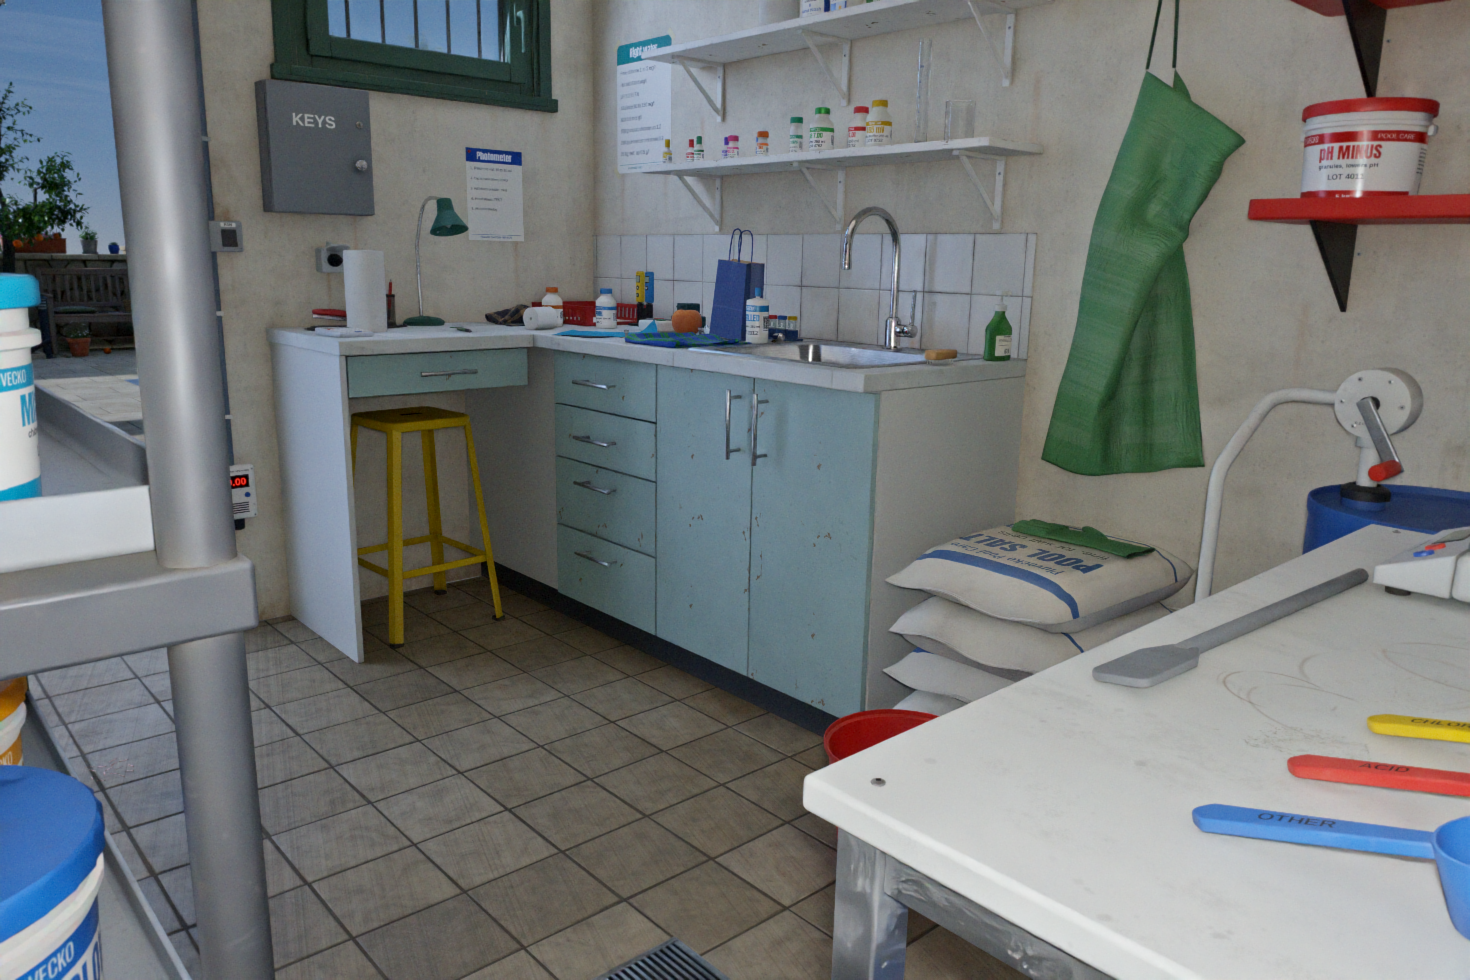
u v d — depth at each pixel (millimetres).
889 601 2336
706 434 2610
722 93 3205
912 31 2664
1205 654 903
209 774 546
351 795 2212
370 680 2809
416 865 1964
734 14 3131
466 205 3463
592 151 3748
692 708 2679
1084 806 645
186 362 503
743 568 2571
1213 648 917
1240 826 598
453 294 3486
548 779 2300
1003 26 2471
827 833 2103
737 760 2404
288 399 3062
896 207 2776
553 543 3265
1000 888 569
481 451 3537
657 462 2776
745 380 2477
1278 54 2034
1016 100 2471
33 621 476
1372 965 501
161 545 522
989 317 2597
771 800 2228
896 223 2782
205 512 521
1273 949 511
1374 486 1778
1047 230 2455
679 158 3404
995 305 2478
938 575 2121
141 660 2911
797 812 2182
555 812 2163
